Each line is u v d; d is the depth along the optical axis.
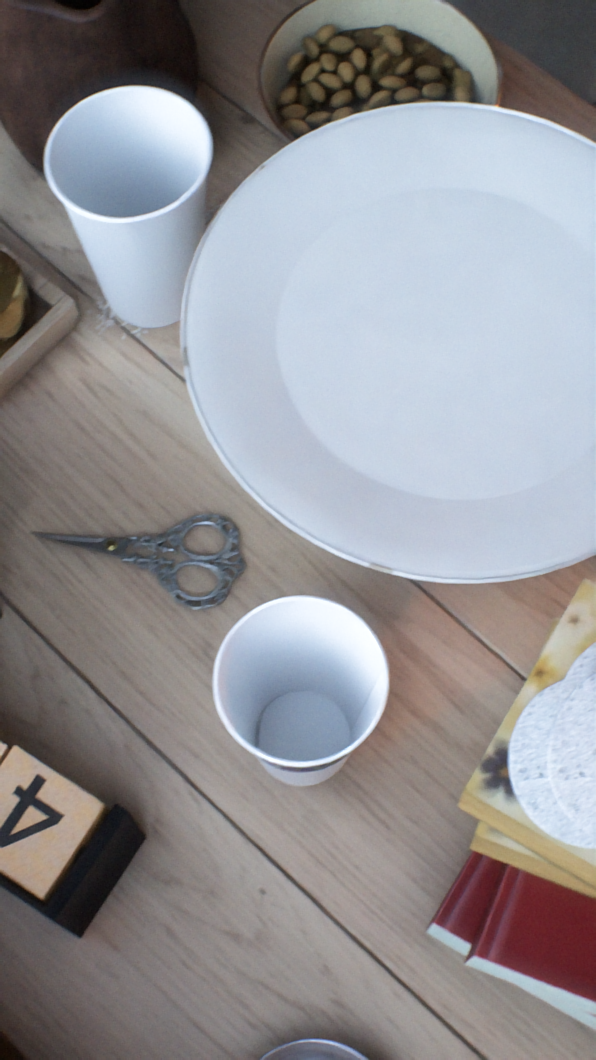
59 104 0.790
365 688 0.702
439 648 0.782
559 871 0.613
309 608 0.675
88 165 0.790
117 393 0.840
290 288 0.741
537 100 0.918
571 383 0.723
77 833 0.666
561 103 0.917
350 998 0.714
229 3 0.951
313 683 0.757
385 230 0.756
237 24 0.943
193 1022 0.710
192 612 0.791
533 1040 0.705
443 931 0.690
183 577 0.798
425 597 0.793
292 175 0.754
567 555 0.671
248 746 0.642
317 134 0.760
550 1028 0.707
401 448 0.710
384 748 0.762
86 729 0.767
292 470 0.695
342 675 0.728
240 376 0.714
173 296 0.824
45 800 0.672
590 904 0.642
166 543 0.806
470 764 0.758
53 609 0.792
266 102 0.836
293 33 0.871
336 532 0.677
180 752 0.762
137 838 0.724
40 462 0.824
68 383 0.843
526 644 0.782
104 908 0.731
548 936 0.637
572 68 1.857
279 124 0.830
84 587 0.796
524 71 0.927
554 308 0.739
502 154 0.763
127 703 0.772
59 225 0.884
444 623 0.787
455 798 0.752
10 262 0.808
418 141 0.765
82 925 0.712
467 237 0.755
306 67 0.877
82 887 0.668
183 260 0.793
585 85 1.846
